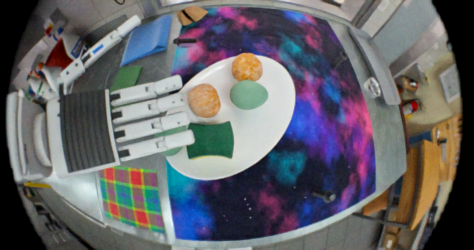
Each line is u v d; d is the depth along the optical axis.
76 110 0.076
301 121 0.319
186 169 0.264
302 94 0.338
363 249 0.778
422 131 0.590
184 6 0.427
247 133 0.300
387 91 0.366
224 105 0.315
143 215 0.243
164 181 0.274
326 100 0.337
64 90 0.068
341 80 0.359
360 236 0.871
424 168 0.196
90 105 0.088
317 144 0.304
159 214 0.249
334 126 0.318
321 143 0.305
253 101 0.268
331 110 0.330
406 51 0.545
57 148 0.053
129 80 0.331
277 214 0.260
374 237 0.813
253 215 0.259
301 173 0.286
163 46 0.367
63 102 0.063
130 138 0.121
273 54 0.369
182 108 0.306
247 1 0.436
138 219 0.238
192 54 0.362
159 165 0.284
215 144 0.261
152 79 0.341
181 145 0.141
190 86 0.313
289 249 0.918
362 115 0.330
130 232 0.224
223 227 0.250
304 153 0.298
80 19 0.253
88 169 0.078
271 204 0.267
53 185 0.201
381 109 0.343
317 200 0.267
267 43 0.380
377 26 0.395
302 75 0.354
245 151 0.288
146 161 0.284
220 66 0.330
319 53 0.383
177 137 0.139
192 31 0.389
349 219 0.973
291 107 0.302
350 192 0.268
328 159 0.294
